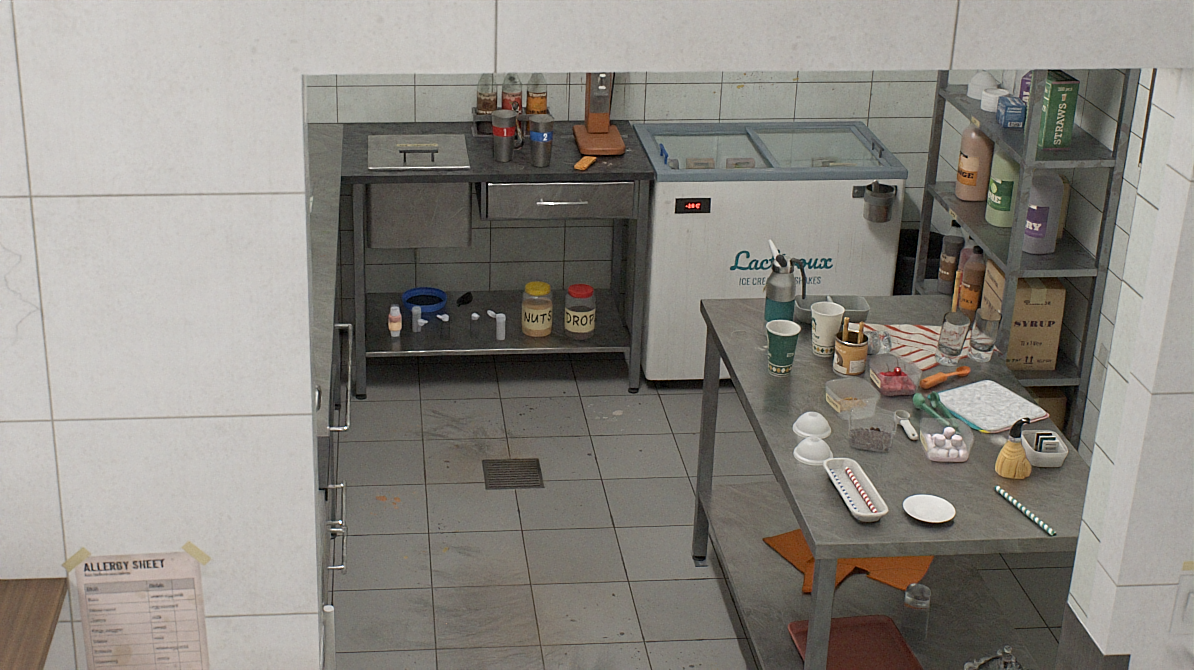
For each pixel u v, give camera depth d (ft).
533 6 7.103
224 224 7.360
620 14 7.148
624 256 21.065
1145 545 8.409
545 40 7.164
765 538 15.064
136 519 7.880
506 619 15.242
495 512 17.024
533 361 20.411
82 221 7.301
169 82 7.098
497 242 20.852
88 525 7.871
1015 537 11.499
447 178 18.373
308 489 7.895
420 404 19.278
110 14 6.968
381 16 7.066
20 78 7.039
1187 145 7.687
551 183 18.484
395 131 19.818
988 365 14.098
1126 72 15.353
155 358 7.576
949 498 11.987
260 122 7.198
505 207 18.543
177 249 7.386
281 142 7.239
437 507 17.100
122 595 8.025
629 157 19.024
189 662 8.200
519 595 15.612
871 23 7.255
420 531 16.656
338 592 15.614
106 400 7.635
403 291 20.998
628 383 19.676
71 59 7.026
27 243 7.318
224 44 7.056
